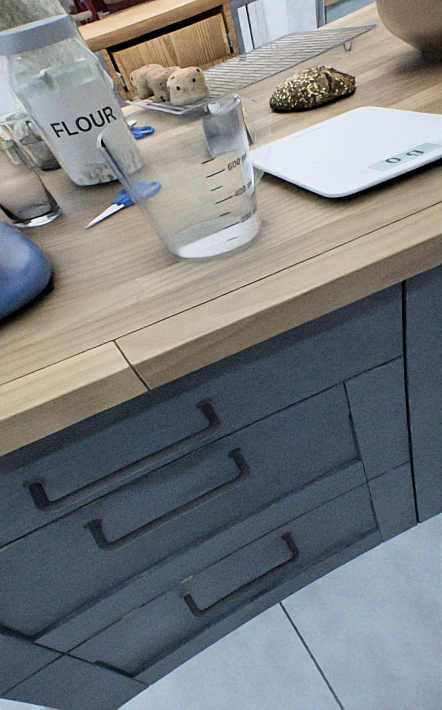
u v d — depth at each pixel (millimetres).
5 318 431
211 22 1653
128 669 760
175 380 397
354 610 948
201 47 1682
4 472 387
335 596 971
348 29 972
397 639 905
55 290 466
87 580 560
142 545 564
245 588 657
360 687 873
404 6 663
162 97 913
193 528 590
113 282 452
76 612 587
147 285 431
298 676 900
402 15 674
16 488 405
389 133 527
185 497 538
